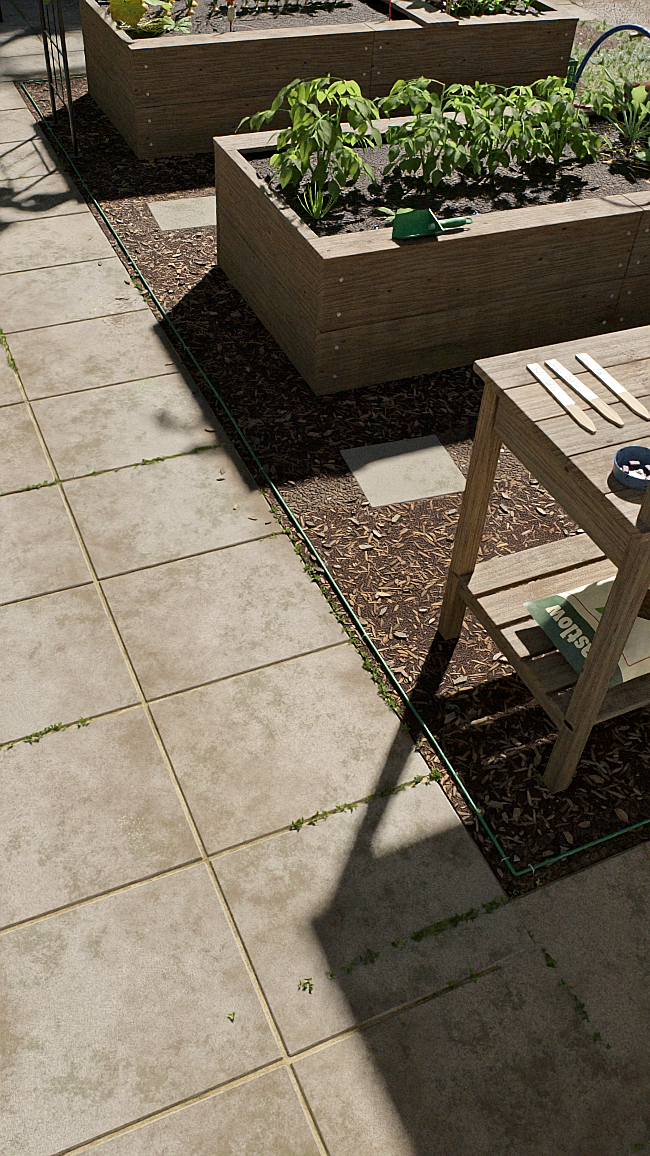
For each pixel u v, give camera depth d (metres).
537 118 3.406
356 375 3.289
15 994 1.823
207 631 2.505
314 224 3.163
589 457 1.788
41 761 2.197
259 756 2.241
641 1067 1.790
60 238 4.000
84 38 5.013
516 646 2.205
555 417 1.879
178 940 1.919
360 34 4.633
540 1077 1.769
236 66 4.500
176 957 1.894
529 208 3.269
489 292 3.289
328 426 3.167
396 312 3.182
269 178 3.411
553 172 3.595
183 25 4.676
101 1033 1.783
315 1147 1.667
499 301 3.334
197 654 2.448
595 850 2.115
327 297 3.030
